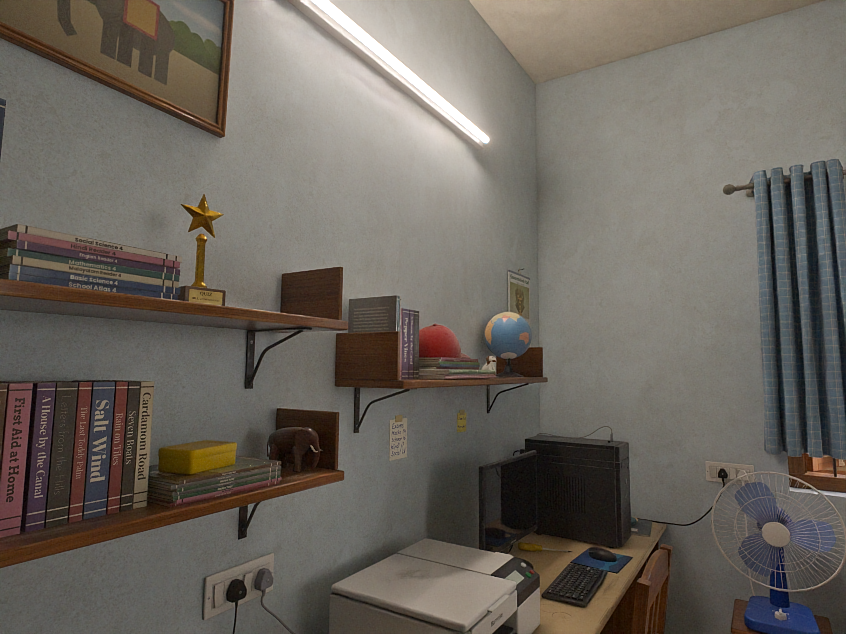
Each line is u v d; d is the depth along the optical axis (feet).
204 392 3.807
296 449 3.856
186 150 3.780
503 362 7.914
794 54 7.881
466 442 7.079
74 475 2.601
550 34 8.578
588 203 9.326
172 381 3.605
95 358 3.197
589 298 9.160
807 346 7.035
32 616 2.862
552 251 9.596
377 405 5.496
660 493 8.281
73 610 3.030
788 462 7.696
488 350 7.785
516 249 8.882
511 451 8.304
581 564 6.312
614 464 6.981
